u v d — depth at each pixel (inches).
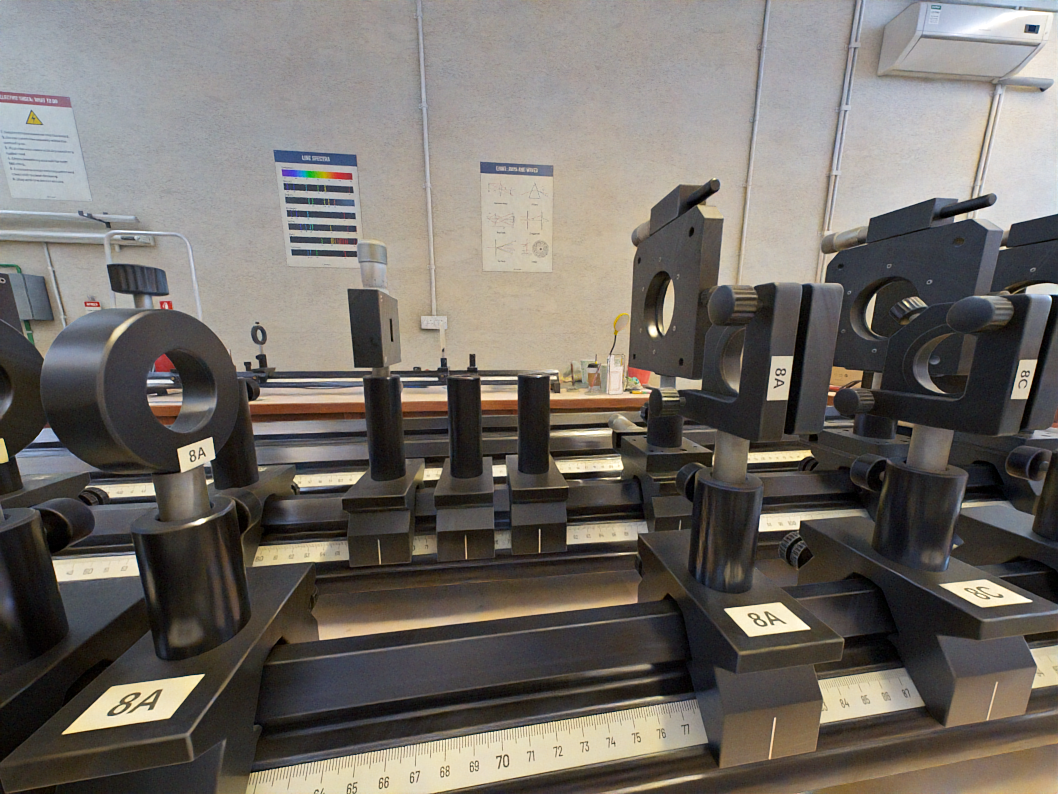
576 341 107.91
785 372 4.58
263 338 52.55
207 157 90.12
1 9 81.52
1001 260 13.03
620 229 103.53
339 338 100.75
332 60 89.29
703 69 98.45
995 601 5.65
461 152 95.77
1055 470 7.36
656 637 5.89
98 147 87.55
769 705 5.14
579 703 5.53
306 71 89.13
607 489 11.42
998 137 110.48
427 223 97.92
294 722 5.08
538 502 10.28
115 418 3.66
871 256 12.01
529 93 95.02
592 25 93.83
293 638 5.83
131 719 3.89
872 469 7.13
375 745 4.99
